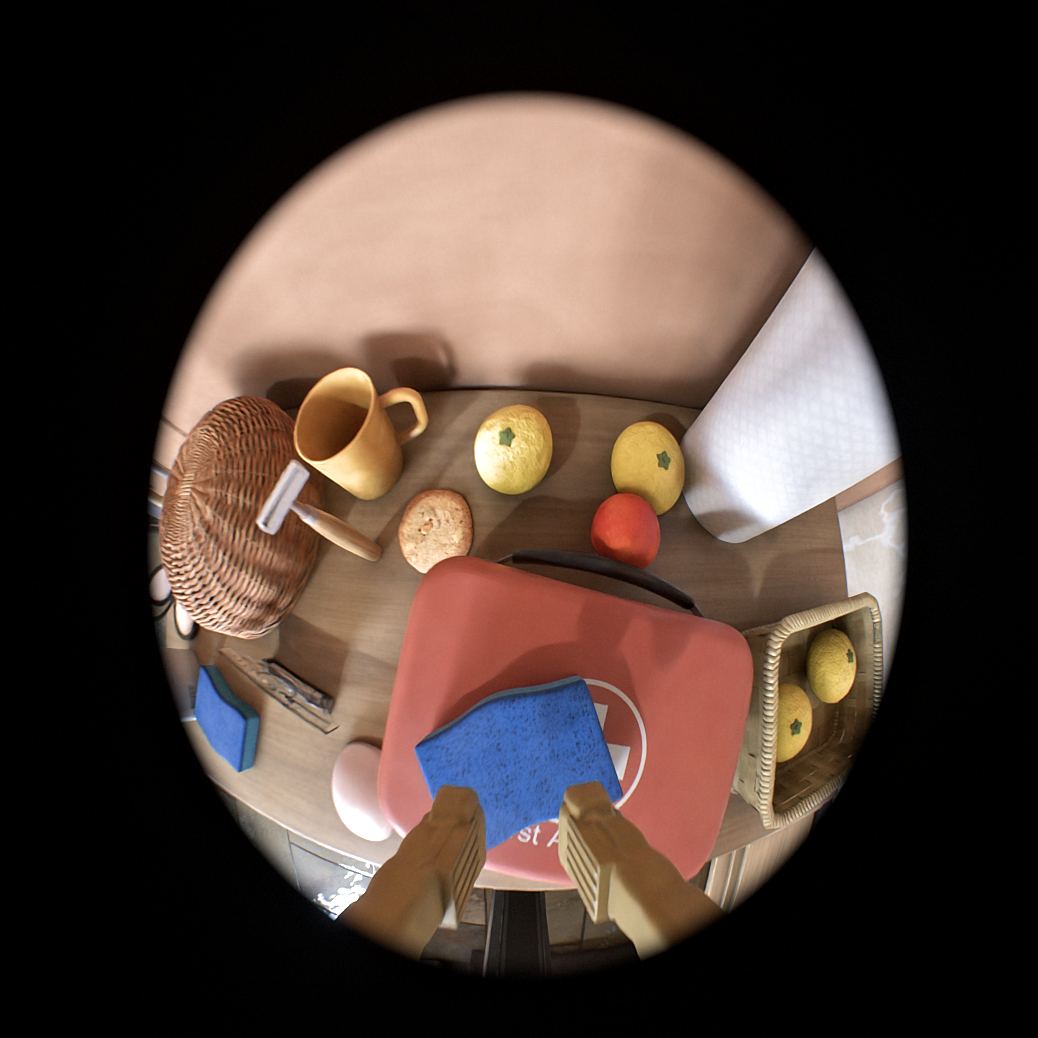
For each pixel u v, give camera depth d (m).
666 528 0.284
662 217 0.142
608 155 0.111
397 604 0.266
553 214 0.152
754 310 0.188
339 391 0.237
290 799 0.216
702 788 0.159
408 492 0.289
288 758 0.227
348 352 0.257
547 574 0.274
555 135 0.104
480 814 0.091
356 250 0.163
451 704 0.175
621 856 0.064
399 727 0.171
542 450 0.248
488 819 0.135
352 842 0.211
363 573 0.272
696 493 0.269
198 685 0.210
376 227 0.150
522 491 0.262
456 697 0.176
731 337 0.221
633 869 0.059
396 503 0.287
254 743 0.222
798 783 0.190
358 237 0.153
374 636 0.259
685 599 0.206
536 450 0.245
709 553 0.279
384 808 0.157
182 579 0.164
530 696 0.152
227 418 0.195
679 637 0.185
